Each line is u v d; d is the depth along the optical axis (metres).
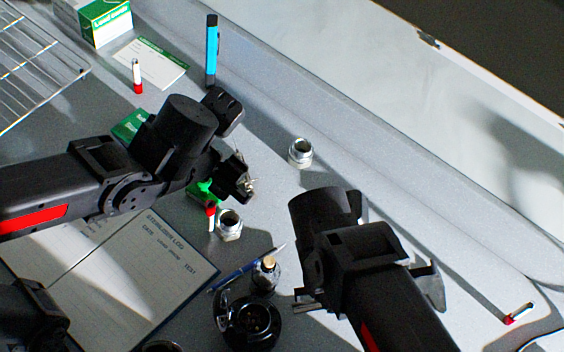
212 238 0.834
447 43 0.297
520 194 0.788
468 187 0.823
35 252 0.777
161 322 0.750
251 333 0.716
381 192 0.918
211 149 0.686
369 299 0.417
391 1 0.303
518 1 0.255
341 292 0.448
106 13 0.974
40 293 0.629
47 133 0.899
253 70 0.977
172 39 1.051
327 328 0.780
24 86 0.947
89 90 0.959
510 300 0.837
